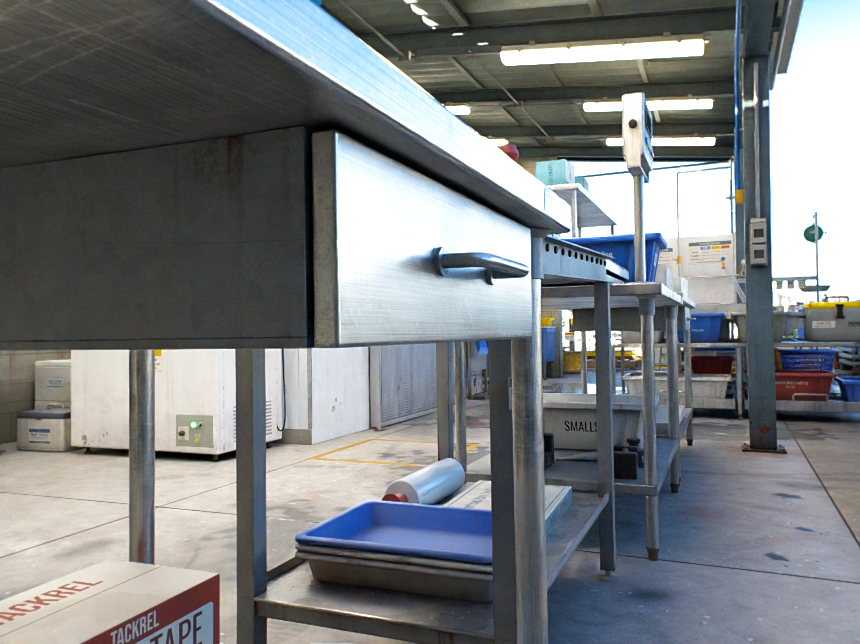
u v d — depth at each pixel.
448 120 0.508
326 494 3.155
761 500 2.951
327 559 1.340
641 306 2.208
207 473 3.690
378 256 0.462
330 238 0.415
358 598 1.285
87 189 0.491
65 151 0.479
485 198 0.663
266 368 4.381
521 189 0.687
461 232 0.609
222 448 3.989
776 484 3.249
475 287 0.640
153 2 0.268
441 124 0.495
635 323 3.928
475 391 7.727
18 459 4.255
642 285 2.177
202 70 0.335
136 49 0.311
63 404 4.919
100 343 0.485
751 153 4.155
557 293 2.280
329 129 0.433
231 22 0.288
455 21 4.952
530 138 10.147
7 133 0.437
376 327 0.457
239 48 0.310
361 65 0.387
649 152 2.232
